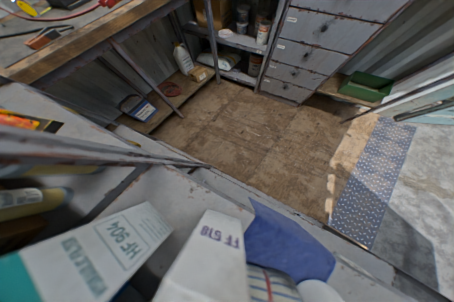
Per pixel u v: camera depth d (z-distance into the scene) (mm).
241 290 90
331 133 1179
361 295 179
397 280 806
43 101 335
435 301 766
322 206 968
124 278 118
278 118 1260
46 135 125
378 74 939
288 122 1240
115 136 301
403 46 764
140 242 158
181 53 1056
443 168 1034
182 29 1053
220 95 1395
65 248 110
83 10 490
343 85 934
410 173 1030
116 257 128
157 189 242
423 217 920
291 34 728
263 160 1115
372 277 189
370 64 923
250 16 991
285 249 197
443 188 982
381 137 1145
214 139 1208
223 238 146
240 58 1332
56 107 326
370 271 458
